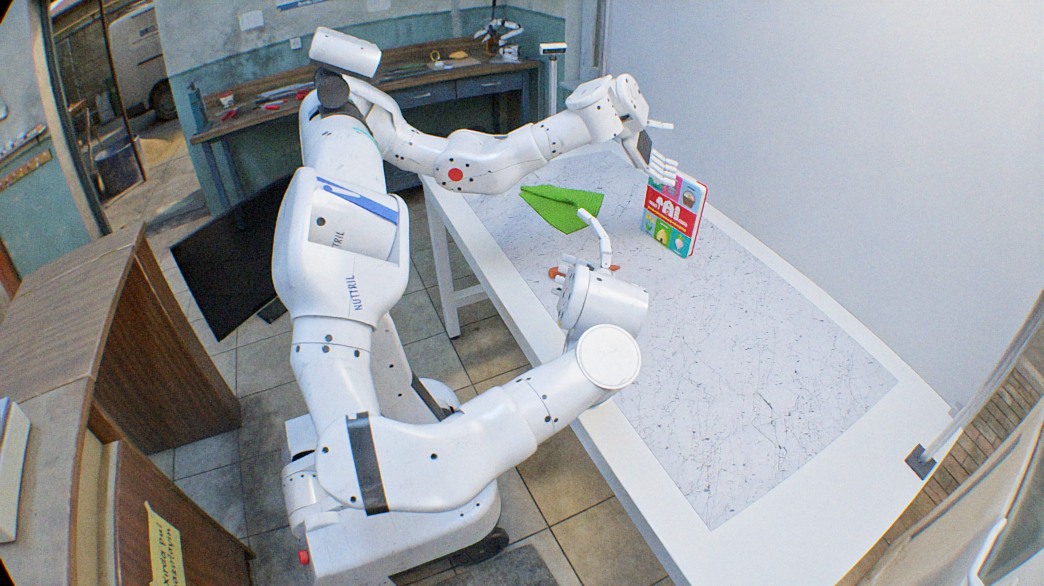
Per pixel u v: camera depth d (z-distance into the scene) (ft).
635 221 4.211
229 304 6.350
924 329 2.635
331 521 3.337
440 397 4.415
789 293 3.445
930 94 2.110
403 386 2.915
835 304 3.349
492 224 4.161
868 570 3.779
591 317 1.828
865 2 2.261
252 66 7.628
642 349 3.019
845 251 3.178
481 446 1.451
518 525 4.619
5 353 2.200
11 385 1.969
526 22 8.714
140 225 3.664
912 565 2.587
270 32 7.409
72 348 2.355
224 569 3.222
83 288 2.900
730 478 2.281
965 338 2.308
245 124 6.624
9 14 3.347
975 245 2.115
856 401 2.608
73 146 6.596
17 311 2.626
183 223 9.519
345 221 1.564
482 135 3.069
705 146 4.300
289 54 7.876
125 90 14.951
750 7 3.187
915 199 2.481
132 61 14.414
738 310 3.298
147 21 13.909
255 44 7.396
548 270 3.653
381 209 1.666
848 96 2.719
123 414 4.301
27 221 6.105
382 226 1.661
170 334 4.172
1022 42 1.306
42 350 2.298
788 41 3.005
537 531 4.571
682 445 2.458
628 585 4.080
